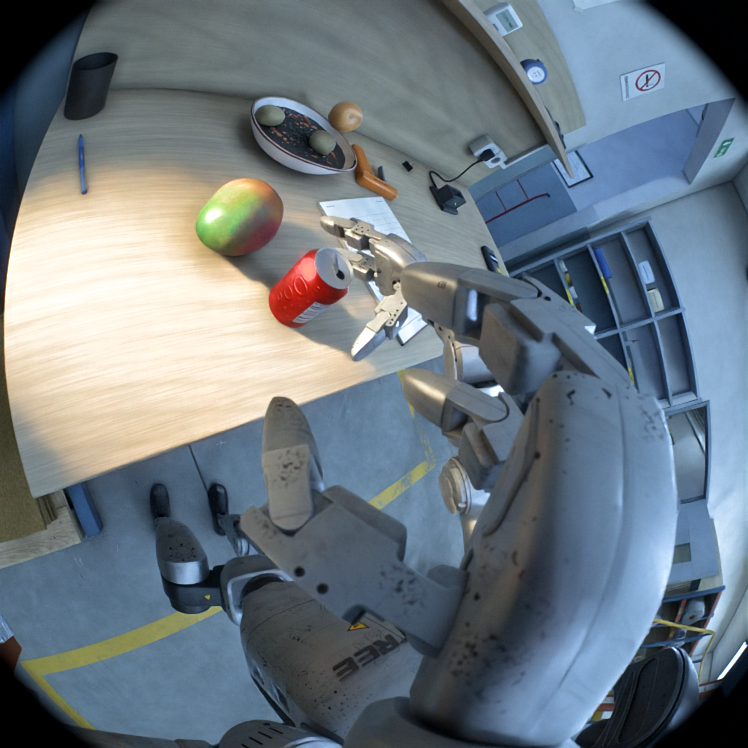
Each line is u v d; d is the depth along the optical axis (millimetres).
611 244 2223
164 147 300
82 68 115
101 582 611
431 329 619
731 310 1392
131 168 263
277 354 375
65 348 200
